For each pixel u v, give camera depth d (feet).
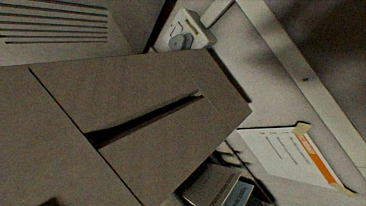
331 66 0.536
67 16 0.582
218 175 1.014
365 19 0.426
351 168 0.692
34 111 0.257
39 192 0.223
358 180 0.701
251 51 0.703
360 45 0.460
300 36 0.548
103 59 0.372
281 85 0.697
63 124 0.273
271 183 1.192
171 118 0.419
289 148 0.841
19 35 0.572
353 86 0.525
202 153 0.432
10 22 0.519
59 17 0.585
